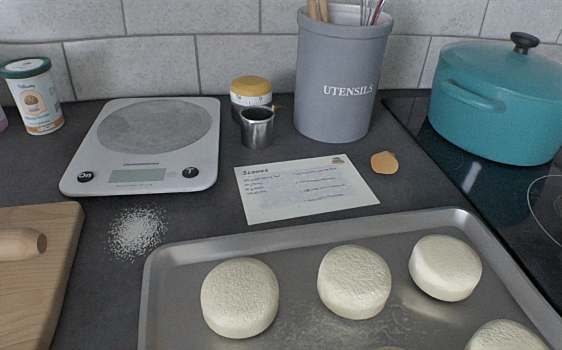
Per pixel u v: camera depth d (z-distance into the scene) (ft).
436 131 1.737
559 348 0.858
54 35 1.597
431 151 1.583
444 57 1.584
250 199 1.277
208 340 0.848
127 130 1.487
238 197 1.285
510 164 1.517
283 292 0.971
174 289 0.958
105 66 1.747
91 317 0.869
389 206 1.294
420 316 0.932
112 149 1.369
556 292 0.982
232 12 1.726
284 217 1.213
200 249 1.040
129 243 1.080
